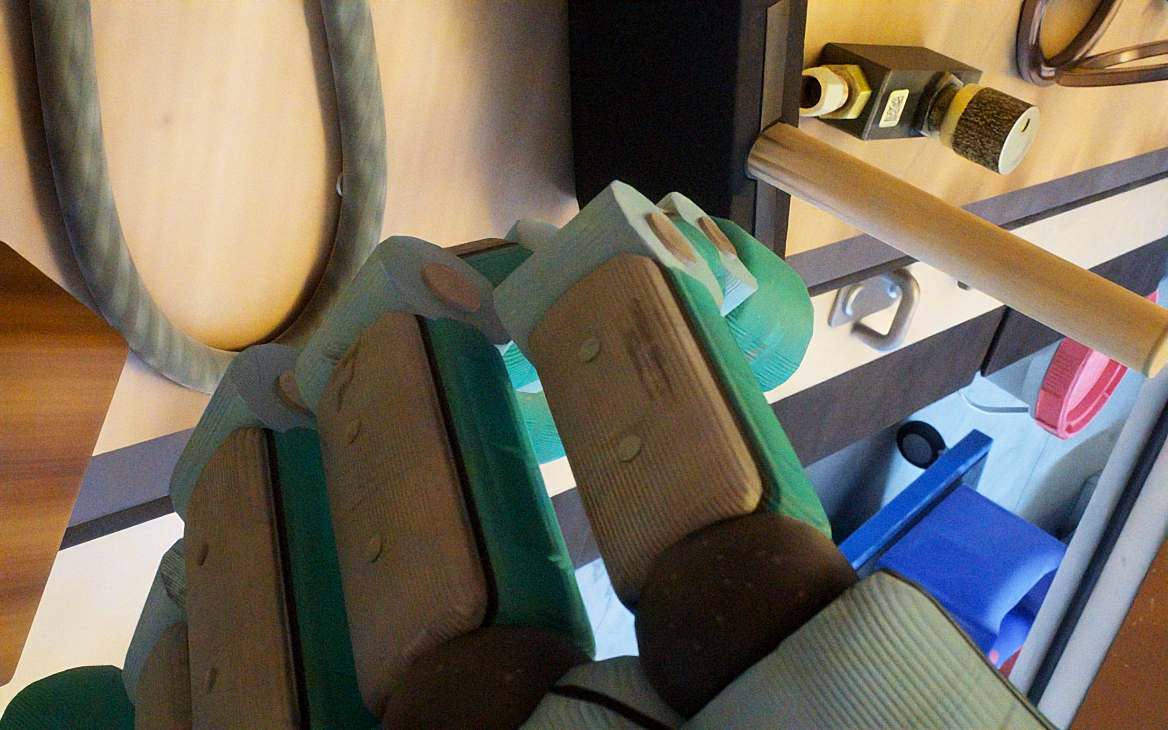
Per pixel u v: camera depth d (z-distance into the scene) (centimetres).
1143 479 133.1
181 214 30.8
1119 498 136.2
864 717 8.2
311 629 11.7
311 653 11.5
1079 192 81.3
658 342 10.3
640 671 9.3
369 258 13.1
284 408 13.9
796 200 52.3
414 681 9.7
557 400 10.7
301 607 11.9
